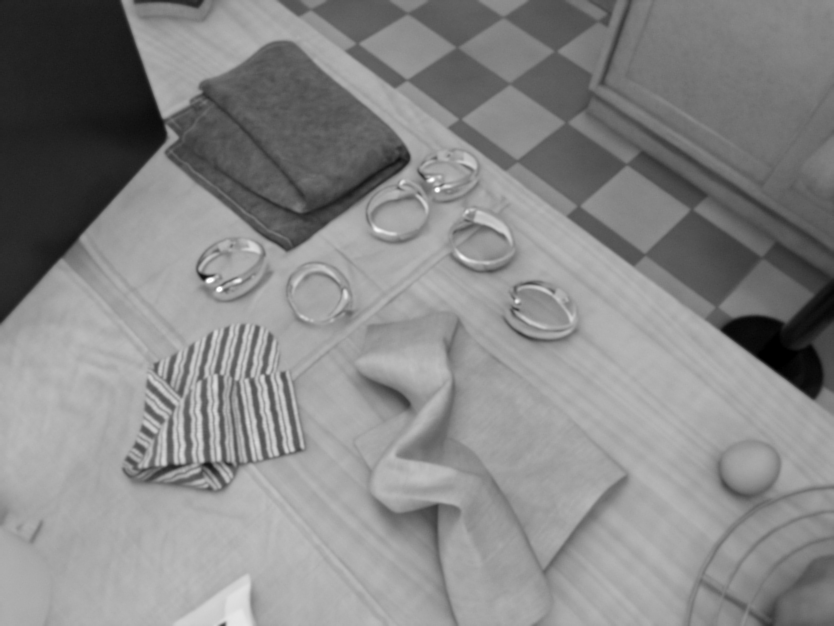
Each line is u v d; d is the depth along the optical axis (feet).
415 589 1.822
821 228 5.182
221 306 2.218
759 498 1.987
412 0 6.959
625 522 1.935
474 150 2.608
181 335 2.160
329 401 2.075
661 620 1.811
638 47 5.482
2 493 1.893
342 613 1.782
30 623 1.669
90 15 1.993
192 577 1.808
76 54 2.002
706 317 5.243
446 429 1.898
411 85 6.349
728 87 5.136
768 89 4.925
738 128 5.280
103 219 2.367
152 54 2.787
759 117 5.103
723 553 1.905
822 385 4.999
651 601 1.834
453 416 2.042
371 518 1.908
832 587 1.621
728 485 1.956
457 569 1.711
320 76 2.650
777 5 4.538
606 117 6.141
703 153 5.559
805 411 2.130
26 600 1.638
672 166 5.943
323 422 2.041
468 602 1.717
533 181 5.839
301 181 2.321
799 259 5.557
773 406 2.134
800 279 5.459
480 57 6.582
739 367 2.197
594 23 6.910
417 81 6.379
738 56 4.937
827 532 1.947
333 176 2.359
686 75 5.326
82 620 1.746
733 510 1.966
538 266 2.356
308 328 2.192
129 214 2.382
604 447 2.042
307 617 1.773
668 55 5.334
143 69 2.285
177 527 1.870
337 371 2.126
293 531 1.878
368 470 1.975
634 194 5.819
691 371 2.182
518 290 2.264
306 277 2.287
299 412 2.053
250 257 2.317
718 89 5.204
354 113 2.520
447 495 1.638
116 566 1.813
